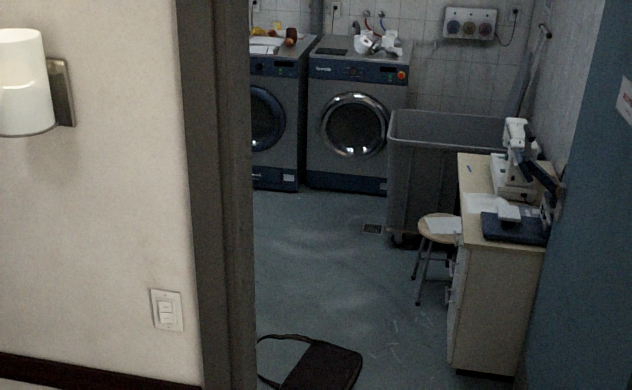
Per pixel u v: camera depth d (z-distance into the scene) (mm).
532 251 2468
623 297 1536
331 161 4434
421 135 4013
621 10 1798
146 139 1202
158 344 1453
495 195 2846
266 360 2907
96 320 1456
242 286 1343
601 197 1802
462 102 4847
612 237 1668
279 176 4441
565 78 3242
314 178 4526
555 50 3554
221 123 1153
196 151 1175
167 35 1095
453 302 2808
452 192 3584
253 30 4586
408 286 3492
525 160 2422
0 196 1338
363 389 2756
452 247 3610
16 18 1136
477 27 4473
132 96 1165
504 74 4685
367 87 4132
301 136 4439
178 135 1184
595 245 1809
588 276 1842
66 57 1153
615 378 1526
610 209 1710
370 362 2917
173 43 1100
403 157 3531
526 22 4484
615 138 1734
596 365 1678
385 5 4619
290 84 4109
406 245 3899
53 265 1402
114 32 1112
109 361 1513
